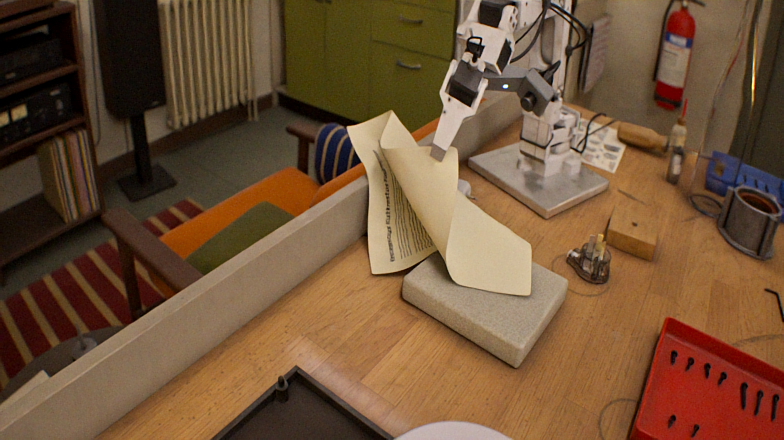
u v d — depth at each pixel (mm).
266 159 2775
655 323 544
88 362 378
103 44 2097
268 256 525
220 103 2885
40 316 1672
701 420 427
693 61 2212
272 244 527
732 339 520
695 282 608
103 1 1963
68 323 1662
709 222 736
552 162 791
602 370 487
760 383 459
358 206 637
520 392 465
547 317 524
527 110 562
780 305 564
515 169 809
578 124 799
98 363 380
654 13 2263
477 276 558
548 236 682
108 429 401
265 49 3243
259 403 431
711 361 489
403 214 662
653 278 613
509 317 510
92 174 2054
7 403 721
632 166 883
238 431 415
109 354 388
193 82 2693
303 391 456
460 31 561
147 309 1282
